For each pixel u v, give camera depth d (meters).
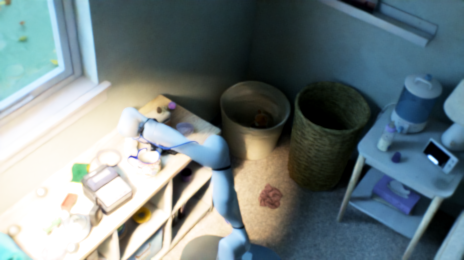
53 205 2.209
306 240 2.940
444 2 2.500
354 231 3.006
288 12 3.044
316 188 3.142
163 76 2.687
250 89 3.353
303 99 3.028
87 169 2.333
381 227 3.040
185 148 1.939
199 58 2.895
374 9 2.674
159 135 1.941
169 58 2.654
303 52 3.136
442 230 3.062
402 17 2.645
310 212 3.068
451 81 2.693
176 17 2.536
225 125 3.186
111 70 2.325
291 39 3.136
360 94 3.060
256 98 3.397
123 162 2.390
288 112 3.166
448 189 2.494
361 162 2.676
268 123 3.458
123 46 2.314
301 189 3.175
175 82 2.810
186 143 1.926
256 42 3.309
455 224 2.609
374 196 2.928
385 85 2.930
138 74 2.503
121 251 2.422
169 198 2.482
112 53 2.276
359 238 2.978
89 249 2.089
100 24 2.131
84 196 2.251
